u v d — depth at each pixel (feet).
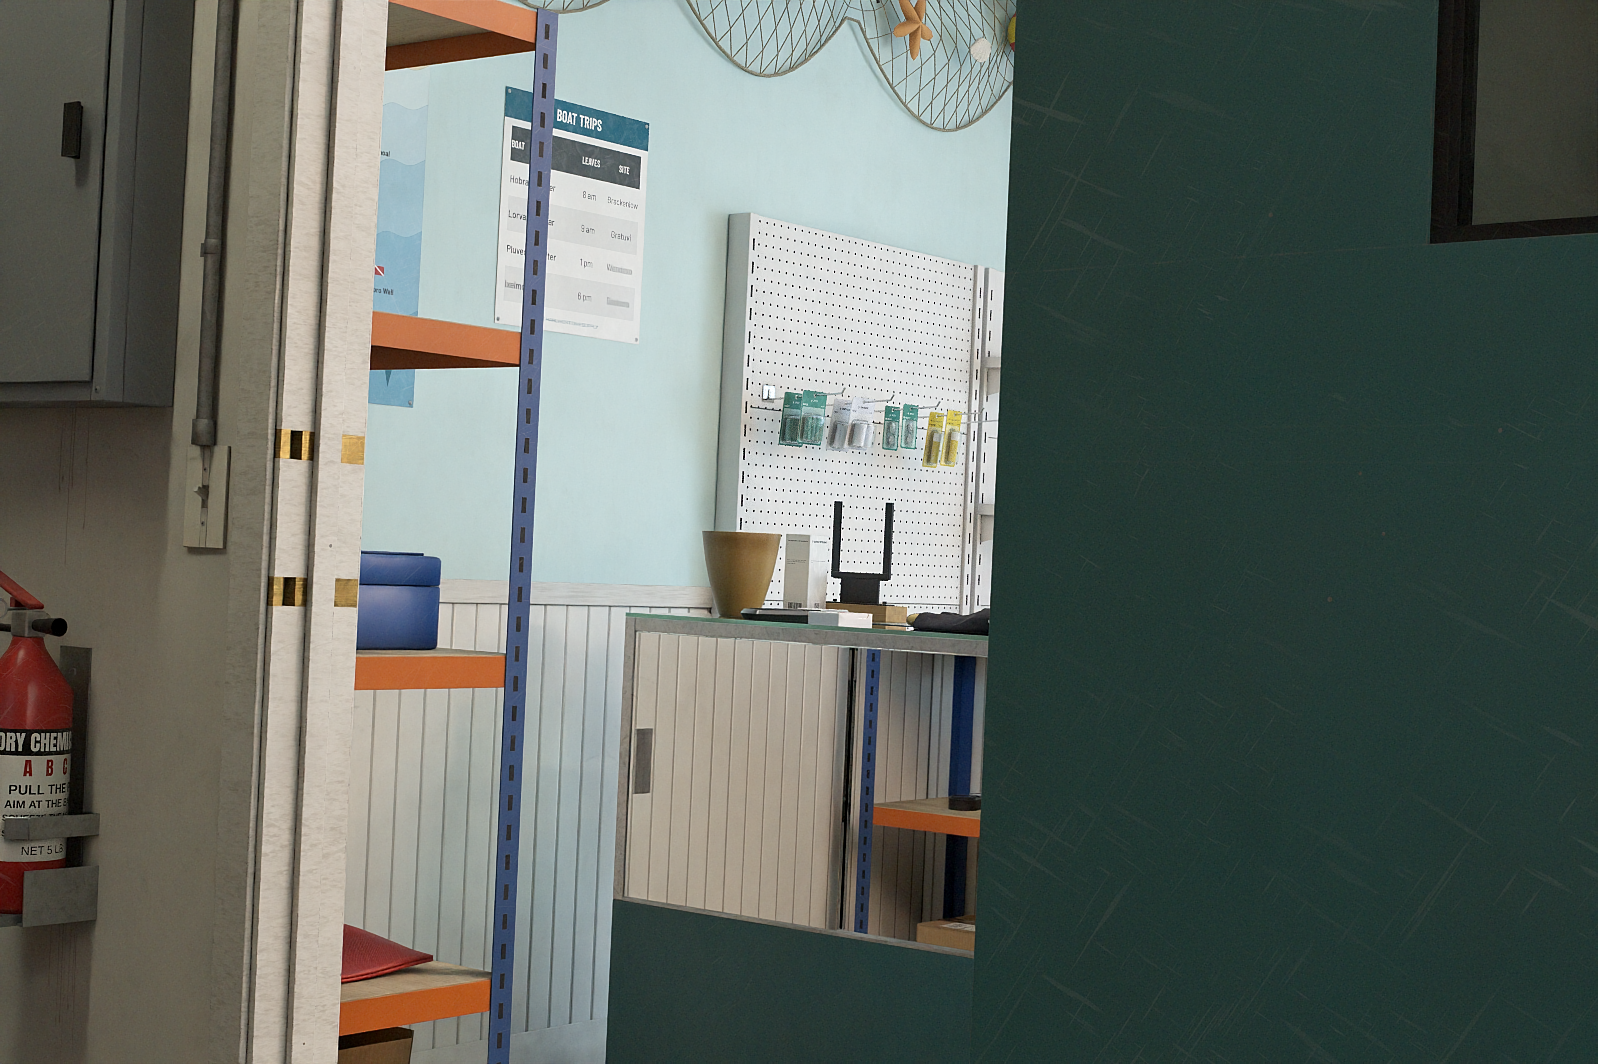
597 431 15.788
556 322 15.437
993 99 19.459
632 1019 14.239
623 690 14.383
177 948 8.660
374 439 14.229
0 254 8.932
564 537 15.565
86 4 8.663
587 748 15.798
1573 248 5.168
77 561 9.117
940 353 18.644
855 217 17.999
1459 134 5.448
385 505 14.314
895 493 18.214
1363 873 5.480
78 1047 9.003
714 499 16.771
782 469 17.095
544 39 9.960
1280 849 5.645
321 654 8.544
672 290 16.349
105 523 9.018
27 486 9.337
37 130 8.818
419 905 14.627
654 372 16.225
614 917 14.358
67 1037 9.048
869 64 18.087
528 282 9.928
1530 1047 5.160
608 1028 14.353
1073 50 6.204
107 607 8.990
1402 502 5.449
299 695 8.511
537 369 9.985
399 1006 9.471
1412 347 5.447
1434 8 5.440
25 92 8.876
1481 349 5.320
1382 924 5.438
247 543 8.447
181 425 8.759
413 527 14.501
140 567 8.876
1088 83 6.164
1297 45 5.705
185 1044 8.613
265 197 8.461
